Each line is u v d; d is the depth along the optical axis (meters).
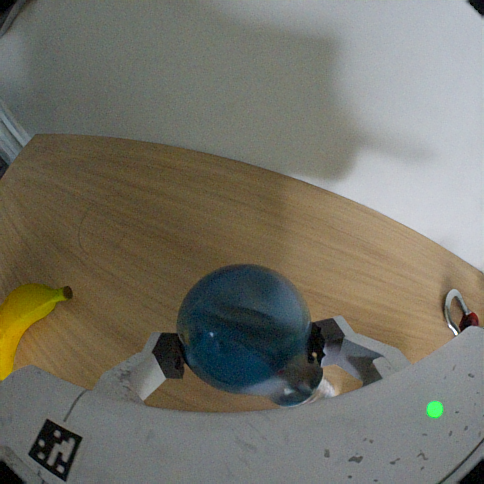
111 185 0.157
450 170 0.076
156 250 0.132
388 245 0.132
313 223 0.140
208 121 0.136
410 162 0.092
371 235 0.136
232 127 0.135
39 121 0.196
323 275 0.124
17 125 0.215
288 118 0.111
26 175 0.181
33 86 0.114
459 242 0.114
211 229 0.138
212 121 0.135
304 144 0.125
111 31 0.066
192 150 0.171
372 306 0.114
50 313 0.108
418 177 0.097
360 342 0.062
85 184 0.160
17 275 0.118
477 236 0.093
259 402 0.092
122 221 0.141
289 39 0.063
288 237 0.135
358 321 0.111
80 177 0.165
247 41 0.071
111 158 0.173
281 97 0.099
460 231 0.105
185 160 0.166
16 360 0.081
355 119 0.090
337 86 0.078
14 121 0.200
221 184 0.154
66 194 0.156
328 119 0.099
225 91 0.107
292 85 0.089
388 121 0.080
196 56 0.086
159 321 0.112
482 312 0.096
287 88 0.092
